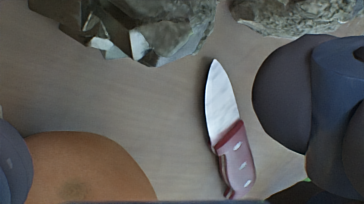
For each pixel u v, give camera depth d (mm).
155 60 262
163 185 489
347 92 120
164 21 247
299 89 128
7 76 292
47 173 294
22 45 286
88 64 330
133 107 388
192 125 460
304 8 366
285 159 668
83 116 356
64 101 335
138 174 312
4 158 138
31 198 289
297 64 130
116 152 312
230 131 491
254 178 591
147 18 245
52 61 308
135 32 247
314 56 126
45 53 301
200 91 437
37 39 291
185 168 499
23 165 141
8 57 285
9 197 137
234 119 485
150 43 247
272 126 134
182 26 250
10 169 139
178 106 428
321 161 128
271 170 657
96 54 330
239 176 556
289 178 723
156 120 418
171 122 435
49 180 293
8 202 137
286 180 719
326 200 143
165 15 249
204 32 276
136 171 312
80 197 293
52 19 263
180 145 467
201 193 556
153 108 406
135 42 251
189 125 457
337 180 126
